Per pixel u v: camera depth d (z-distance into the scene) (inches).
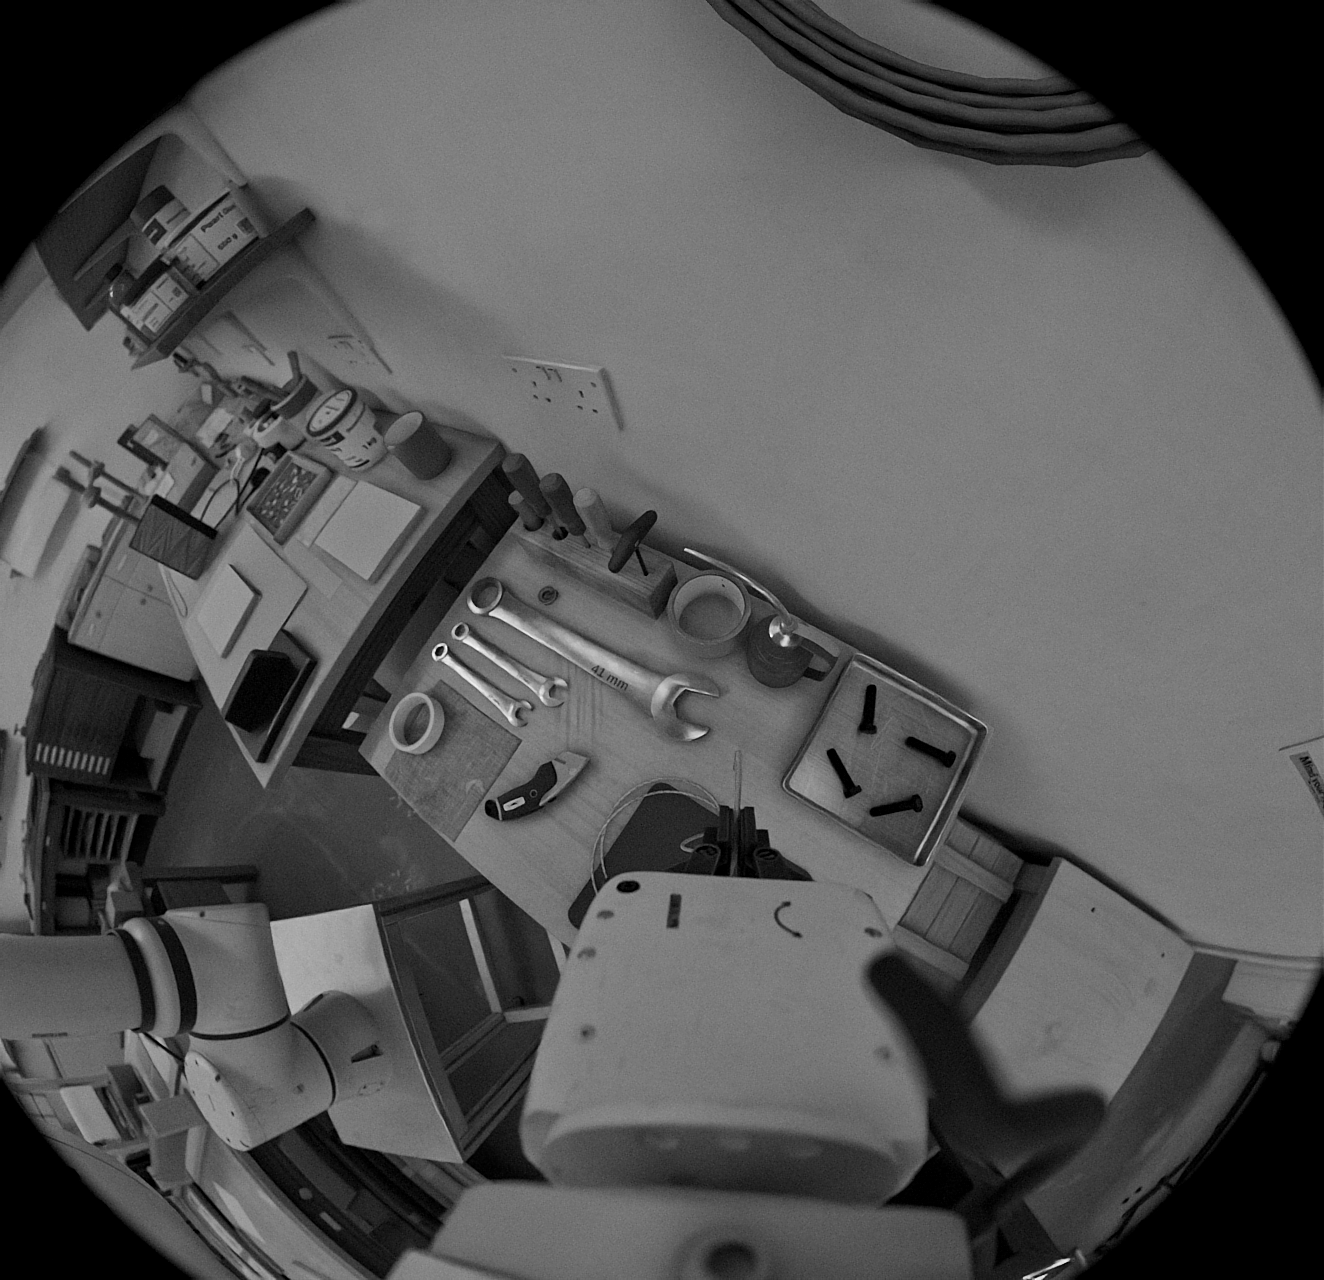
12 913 36.18
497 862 21.82
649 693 22.17
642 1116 2.04
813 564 18.89
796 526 17.16
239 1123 9.65
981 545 11.54
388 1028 20.55
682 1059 2.79
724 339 10.68
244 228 9.26
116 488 51.06
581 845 21.19
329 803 61.79
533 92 4.69
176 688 73.59
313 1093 14.37
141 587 58.76
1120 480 6.34
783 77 3.08
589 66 3.78
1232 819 9.01
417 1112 18.56
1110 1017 19.76
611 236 8.81
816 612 22.73
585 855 21.00
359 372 25.35
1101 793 17.22
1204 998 21.91
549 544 23.20
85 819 56.41
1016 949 25.19
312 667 23.22
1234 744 7.41
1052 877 26.06
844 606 20.39
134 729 72.36
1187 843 13.14
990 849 32.29
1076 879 25.15
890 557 15.11
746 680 21.73
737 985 3.58
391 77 3.82
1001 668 15.95
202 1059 10.96
